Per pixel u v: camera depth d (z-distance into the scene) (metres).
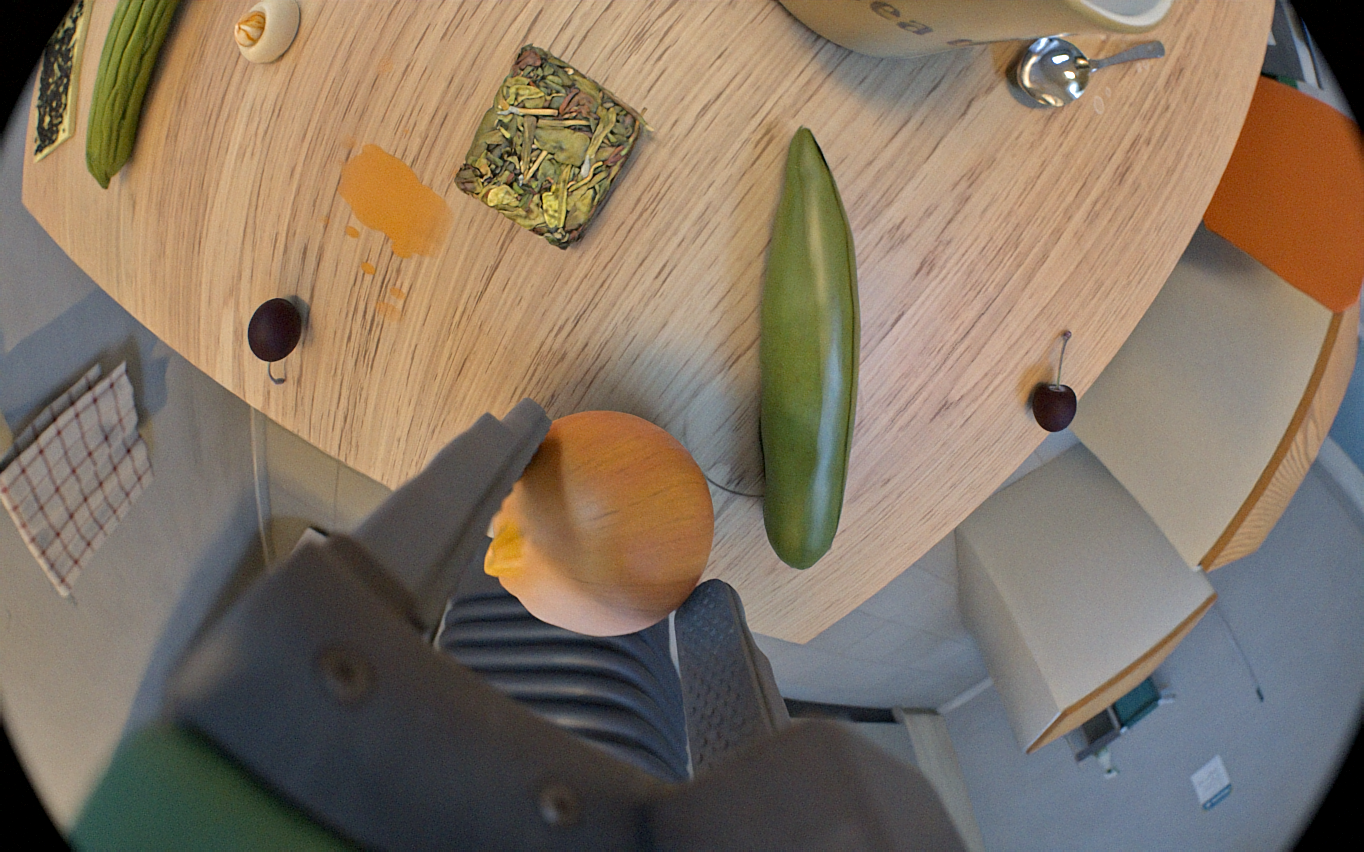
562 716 0.366
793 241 0.123
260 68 0.080
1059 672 0.793
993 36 0.058
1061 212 0.133
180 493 0.610
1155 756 1.077
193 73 0.066
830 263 0.122
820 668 1.904
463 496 0.068
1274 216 0.162
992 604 1.166
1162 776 0.953
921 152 0.125
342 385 0.163
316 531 1.246
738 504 0.212
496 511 0.075
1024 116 0.112
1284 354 0.220
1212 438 0.373
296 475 1.102
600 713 0.377
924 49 0.084
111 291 0.105
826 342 0.132
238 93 0.082
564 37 0.102
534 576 0.122
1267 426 0.259
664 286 0.152
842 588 0.261
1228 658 0.943
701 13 0.100
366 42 0.089
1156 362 0.500
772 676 0.118
